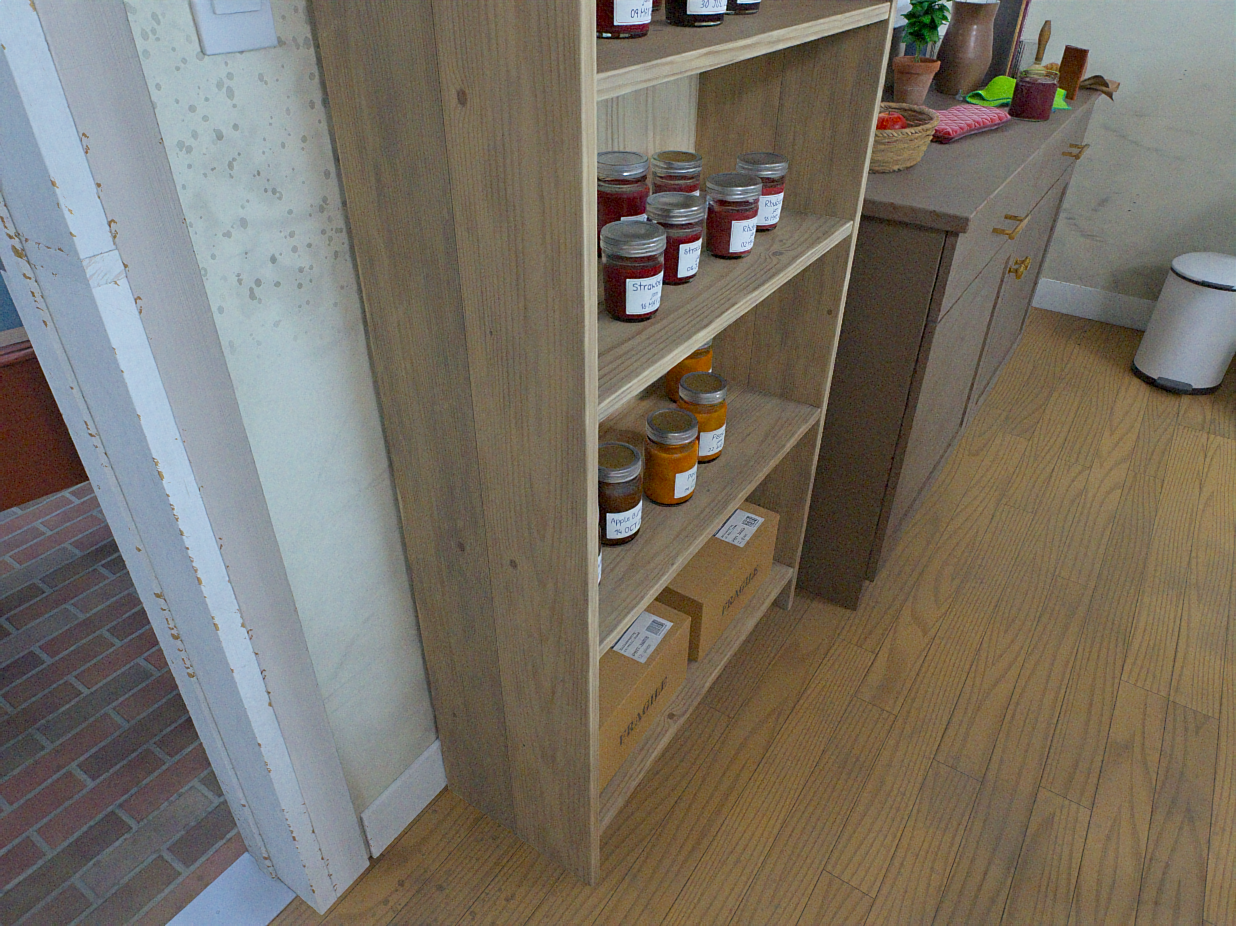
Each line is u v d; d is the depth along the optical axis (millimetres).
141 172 679
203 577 858
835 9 1045
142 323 722
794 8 1051
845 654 1663
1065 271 2988
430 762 1345
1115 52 2617
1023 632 1717
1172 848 1327
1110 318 2966
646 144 1261
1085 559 1909
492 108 687
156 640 1680
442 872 1286
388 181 797
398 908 1240
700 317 990
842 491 1638
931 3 1826
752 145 1328
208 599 873
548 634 1008
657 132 1276
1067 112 1871
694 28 883
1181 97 2577
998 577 1856
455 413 908
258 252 804
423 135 744
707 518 1218
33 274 726
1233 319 2404
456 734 1285
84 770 1430
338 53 756
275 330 849
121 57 639
